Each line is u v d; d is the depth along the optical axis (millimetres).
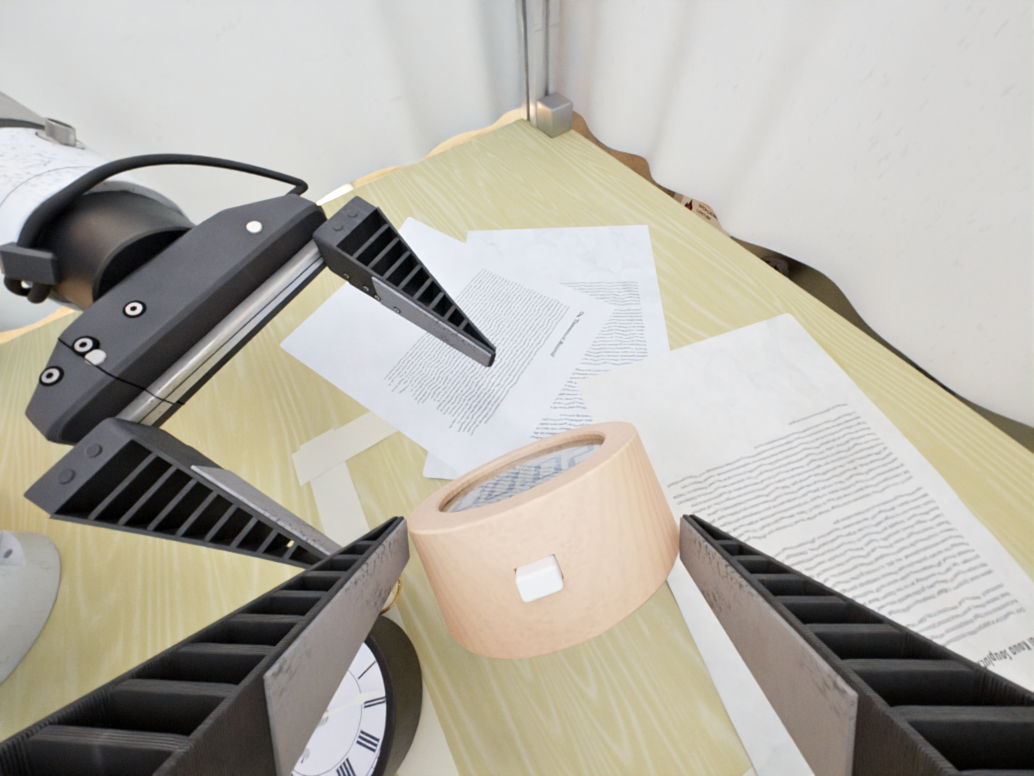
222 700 55
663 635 218
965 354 256
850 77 240
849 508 238
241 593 252
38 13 271
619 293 349
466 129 518
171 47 313
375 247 163
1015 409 252
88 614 255
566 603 95
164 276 131
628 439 118
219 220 142
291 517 132
